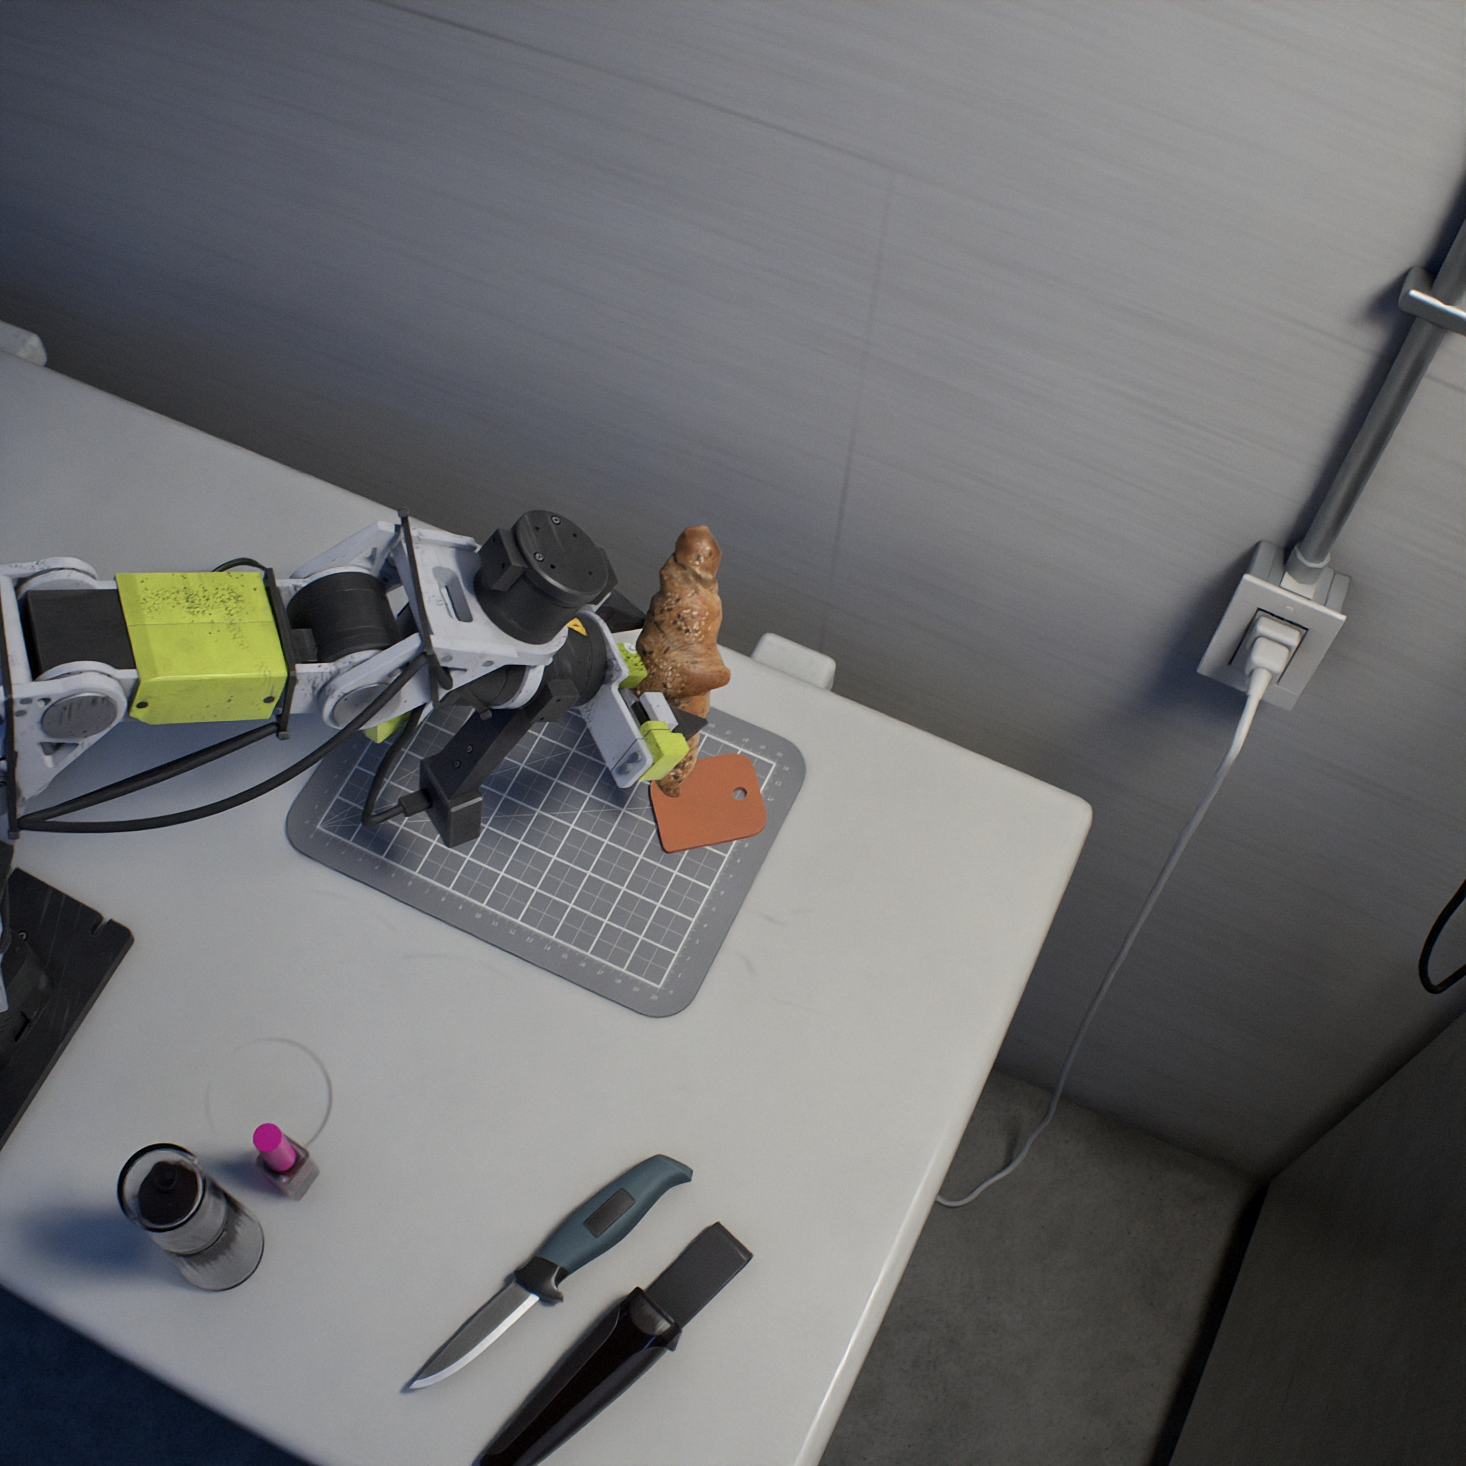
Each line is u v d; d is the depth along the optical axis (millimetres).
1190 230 925
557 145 1089
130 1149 1059
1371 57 785
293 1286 1024
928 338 1089
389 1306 1021
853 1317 1029
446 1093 1087
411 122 1128
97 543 1275
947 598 1307
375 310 1323
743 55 962
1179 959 1600
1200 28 817
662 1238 1049
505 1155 1070
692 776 1191
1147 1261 1900
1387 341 923
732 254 1104
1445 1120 1273
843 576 1343
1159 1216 1925
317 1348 1007
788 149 1008
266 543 1279
